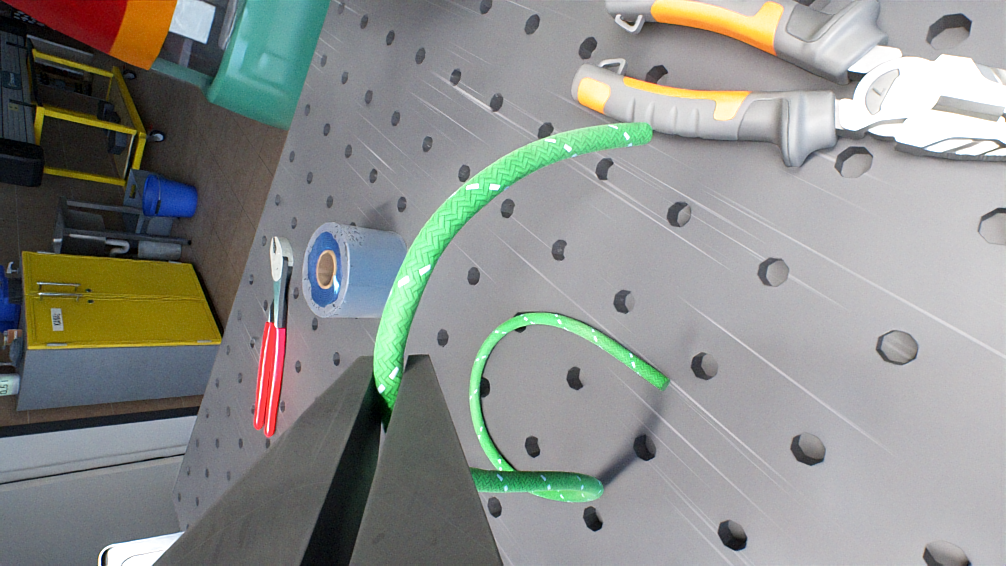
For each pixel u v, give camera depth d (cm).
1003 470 17.1
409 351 39.0
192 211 328.7
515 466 31.2
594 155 28.8
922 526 18.4
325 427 10.3
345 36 48.6
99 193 396.6
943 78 17.6
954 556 18.6
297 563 7.5
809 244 21.3
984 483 17.4
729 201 23.6
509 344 32.2
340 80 48.7
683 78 25.5
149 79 432.8
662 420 25.1
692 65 25.2
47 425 230.6
